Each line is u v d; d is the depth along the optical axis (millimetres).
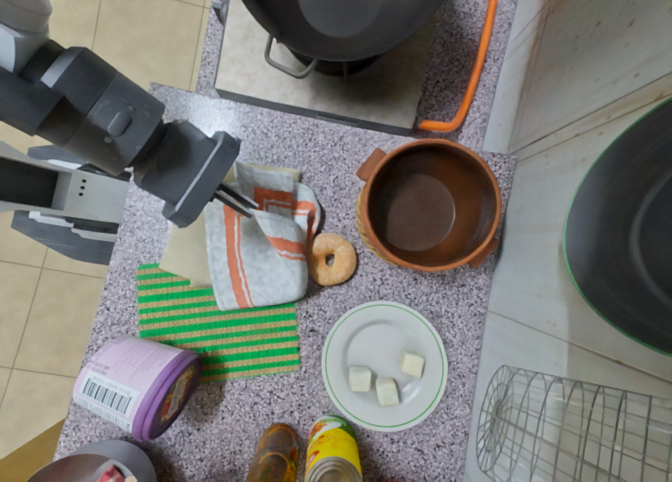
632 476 287
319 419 522
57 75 262
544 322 409
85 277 1376
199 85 693
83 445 527
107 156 298
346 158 542
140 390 422
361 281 535
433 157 479
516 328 458
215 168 356
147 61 1407
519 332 450
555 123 474
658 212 277
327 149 543
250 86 601
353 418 505
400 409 511
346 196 540
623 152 280
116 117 285
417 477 524
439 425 527
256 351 527
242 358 527
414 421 505
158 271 532
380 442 526
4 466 742
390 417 509
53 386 1361
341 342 515
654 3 367
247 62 602
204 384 529
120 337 477
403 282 535
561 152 446
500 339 489
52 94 259
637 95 356
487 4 697
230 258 507
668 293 260
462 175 479
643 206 287
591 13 462
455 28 696
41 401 1359
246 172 463
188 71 1405
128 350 455
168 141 323
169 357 455
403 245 507
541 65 549
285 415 528
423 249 507
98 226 767
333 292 534
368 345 525
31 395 1360
